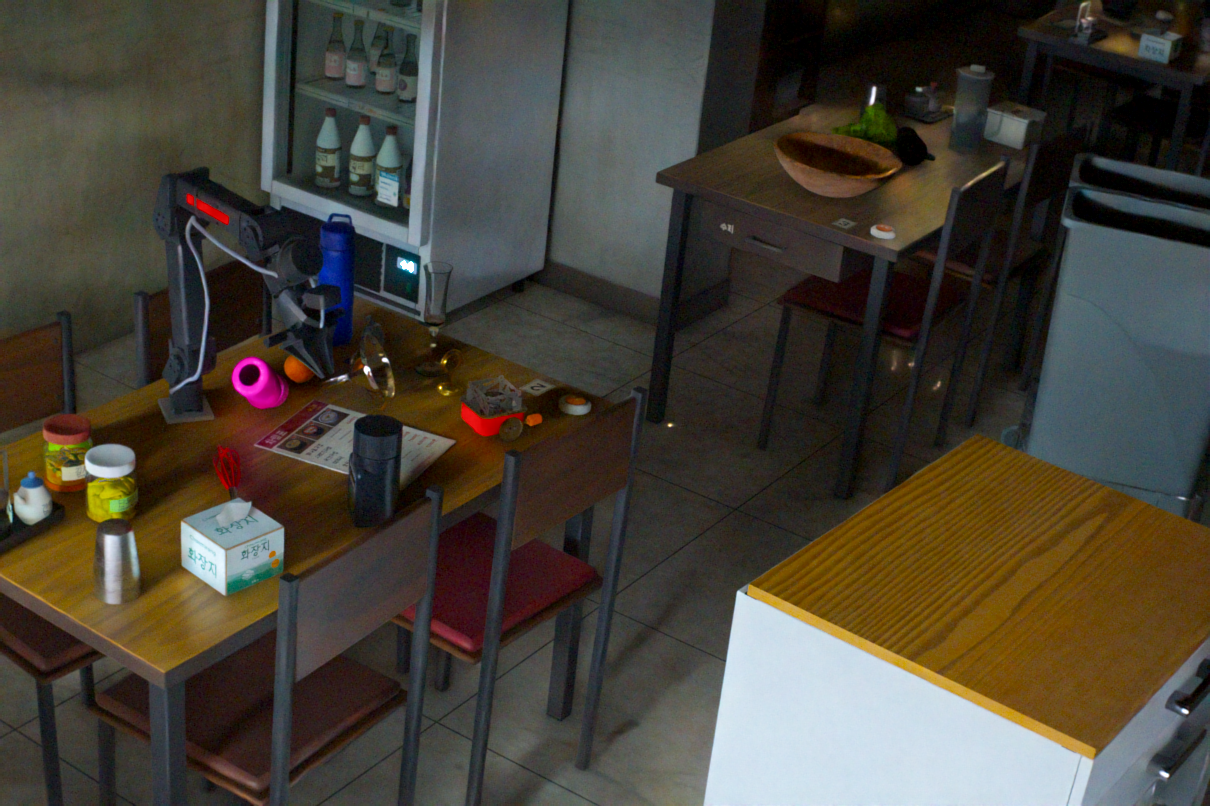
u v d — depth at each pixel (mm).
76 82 4796
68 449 3111
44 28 4640
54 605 2792
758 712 3008
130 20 4881
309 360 3067
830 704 2908
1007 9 9769
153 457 3226
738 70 5464
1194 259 4310
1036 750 2689
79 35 4748
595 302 5791
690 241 5570
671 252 4899
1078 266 4408
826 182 4660
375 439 3024
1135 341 4438
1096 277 4403
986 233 4871
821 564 3012
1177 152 6470
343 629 2841
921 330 4675
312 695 3093
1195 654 2919
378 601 2904
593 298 5791
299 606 2717
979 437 3480
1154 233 4561
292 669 2752
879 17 8819
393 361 3659
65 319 3374
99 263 5093
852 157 4911
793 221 4614
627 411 3323
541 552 3576
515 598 3423
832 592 2939
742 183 4786
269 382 3330
